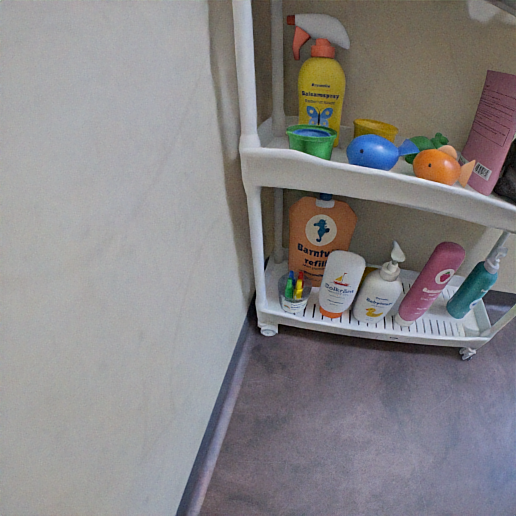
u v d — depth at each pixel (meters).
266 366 0.464
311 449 0.336
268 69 0.310
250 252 0.443
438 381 0.396
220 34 0.175
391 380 0.418
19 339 0.064
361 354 0.469
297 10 0.231
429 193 0.202
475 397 0.346
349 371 0.444
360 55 0.260
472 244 0.415
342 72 0.235
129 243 0.138
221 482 0.293
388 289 0.351
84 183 0.095
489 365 0.391
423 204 0.212
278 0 0.201
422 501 0.222
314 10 0.226
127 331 0.143
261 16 0.245
